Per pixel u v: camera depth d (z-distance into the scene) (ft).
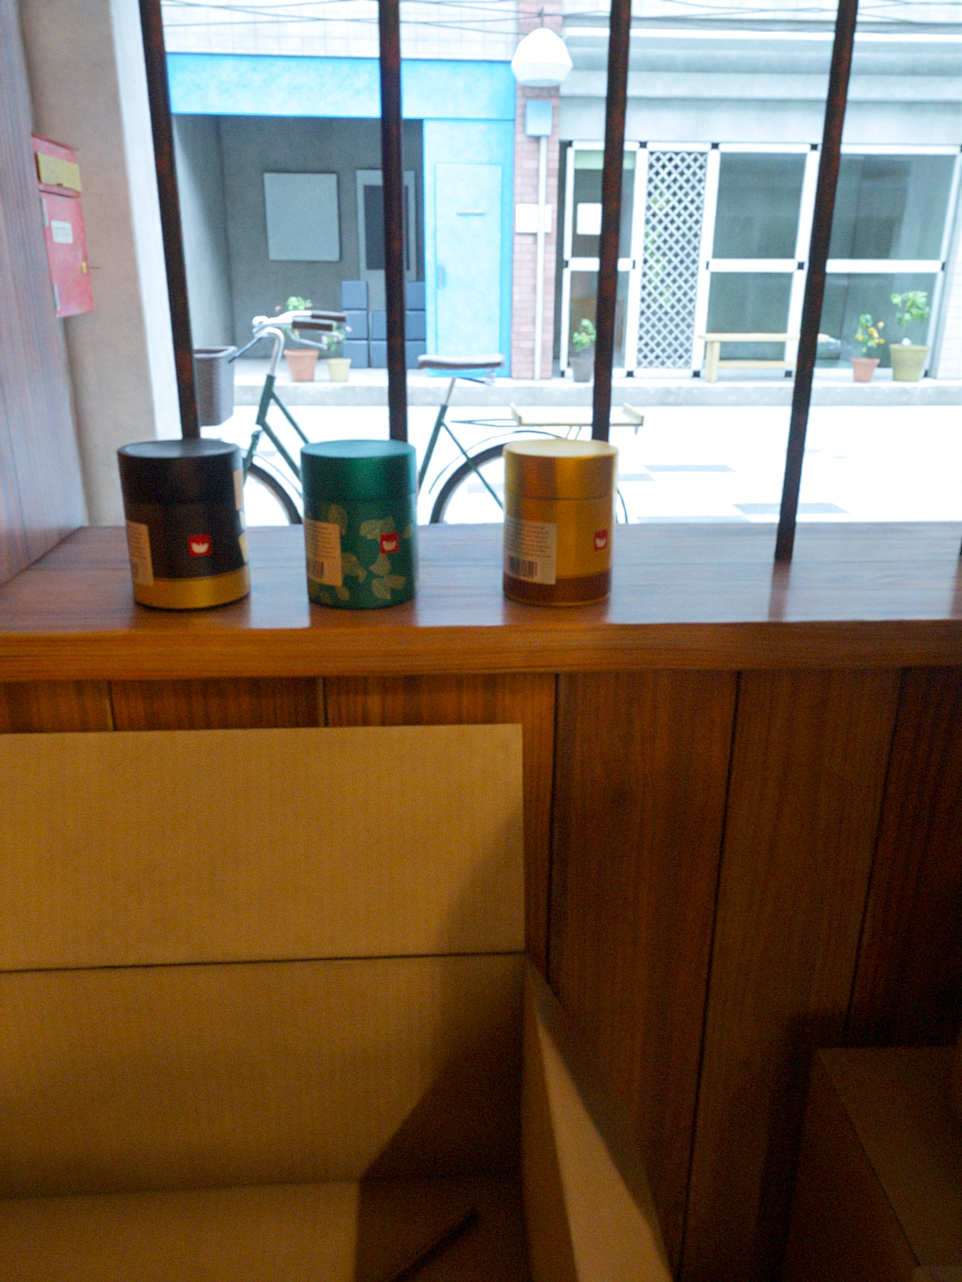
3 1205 2.294
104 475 8.706
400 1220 2.262
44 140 6.814
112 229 8.048
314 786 2.138
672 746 2.359
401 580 2.273
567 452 2.228
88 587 2.402
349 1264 2.163
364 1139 2.316
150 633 2.122
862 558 2.707
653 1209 2.062
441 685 2.268
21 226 2.545
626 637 2.193
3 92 2.453
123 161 7.889
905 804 2.455
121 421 8.560
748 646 2.219
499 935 2.163
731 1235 2.917
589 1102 2.013
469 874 2.157
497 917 2.162
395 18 2.201
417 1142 2.330
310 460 2.173
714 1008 2.632
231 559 2.250
